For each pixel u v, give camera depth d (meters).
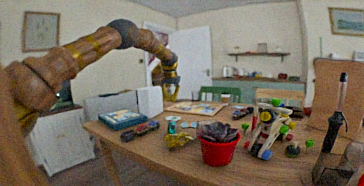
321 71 0.468
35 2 0.979
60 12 1.247
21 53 1.020
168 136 0.515
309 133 0.483
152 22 2.468
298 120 0.641
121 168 1.336
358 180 0.168
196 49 2.767
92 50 0.252
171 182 1.137
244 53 2.247
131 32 0.316
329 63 0.423
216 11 2.471
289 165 0.324
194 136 0.592
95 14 1.612
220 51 2.649
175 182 1.135
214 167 0.377
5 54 0.885
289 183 0.257
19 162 0.075
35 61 0.162
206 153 0.380
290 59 1.958
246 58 2.400
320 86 0.482
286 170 0.307
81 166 1.305
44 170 1.122
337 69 0.397
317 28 1.353
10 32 0.872
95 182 1.084
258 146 0.390
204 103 1.119
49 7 1.125
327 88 0.449
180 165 0.399
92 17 1.590
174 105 1.097
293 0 1.623
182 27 2.980
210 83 2.765
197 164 0.399
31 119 0.156
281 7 1.789
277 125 0.392
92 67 1.733
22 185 0.067
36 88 0.155
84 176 1.148
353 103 0.344
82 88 1.656
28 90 0.147
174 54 0.596
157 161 0.424
